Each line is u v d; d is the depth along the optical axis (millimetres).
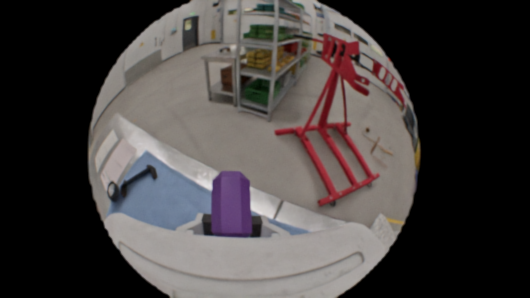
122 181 321
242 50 1749
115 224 55
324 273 52
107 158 369
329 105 1416
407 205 979
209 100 2189
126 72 2834
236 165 1486
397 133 2016
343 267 51
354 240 72
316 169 1364
